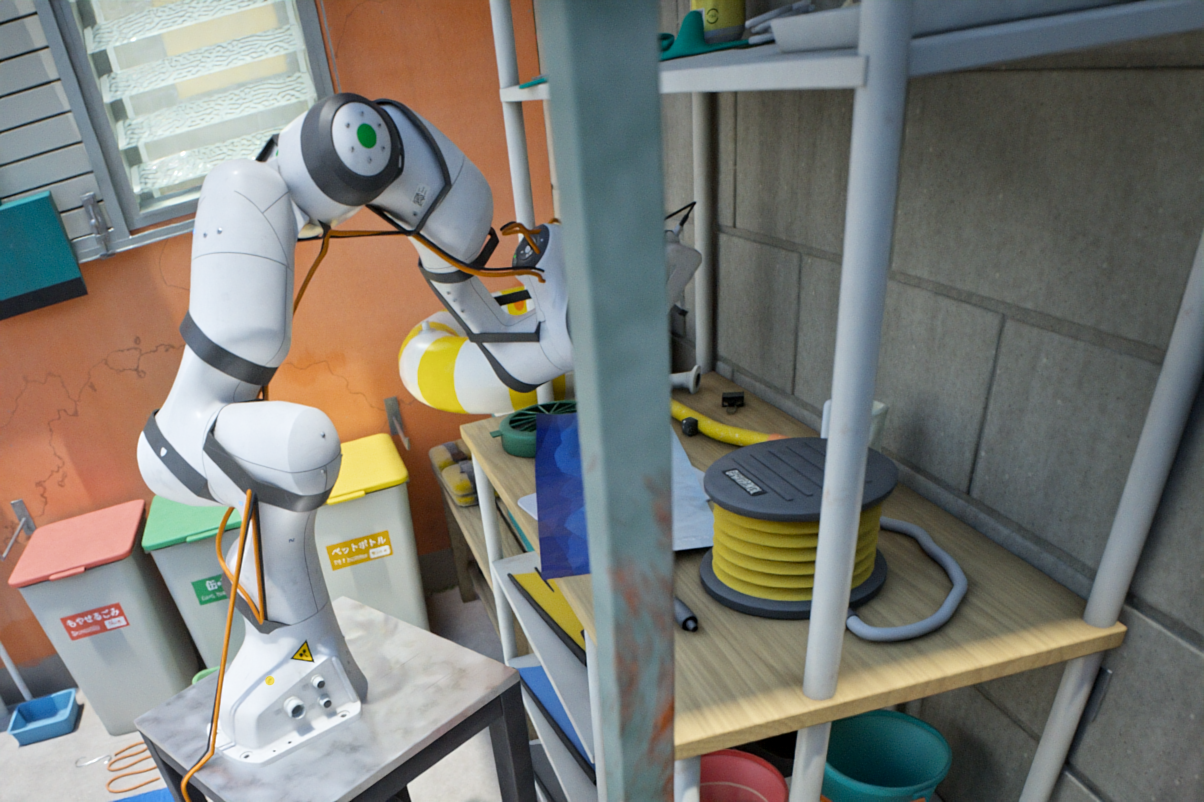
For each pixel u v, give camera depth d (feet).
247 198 2.714
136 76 5.778
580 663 4.223
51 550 7.013
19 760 7.910
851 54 1.530
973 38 1.458
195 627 7.235
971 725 3.283
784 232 3.609
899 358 3.112
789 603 2.728
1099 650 2.435
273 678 3.421
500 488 4.001
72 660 7.248
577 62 1.082
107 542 6.865
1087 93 2.031
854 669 2.501
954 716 3.379
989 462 2.801
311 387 7.238
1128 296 2.104
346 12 5.611
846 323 1.780
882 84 1.475
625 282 1.273
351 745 3.470
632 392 1.385
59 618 6.959
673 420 4.206
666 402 1.403
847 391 1.863
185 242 6.390
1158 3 1.498
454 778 6.465
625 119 1.132
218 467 2.917
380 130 2.692
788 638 2.678
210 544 6.751
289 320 2.927
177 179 6.108
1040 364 2.465
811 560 2.643
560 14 1.061
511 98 3.579
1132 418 2.204
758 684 2.538
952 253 2.681
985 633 2.504
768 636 2.706
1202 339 1.872
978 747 3.272
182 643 7.948
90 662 7.287
